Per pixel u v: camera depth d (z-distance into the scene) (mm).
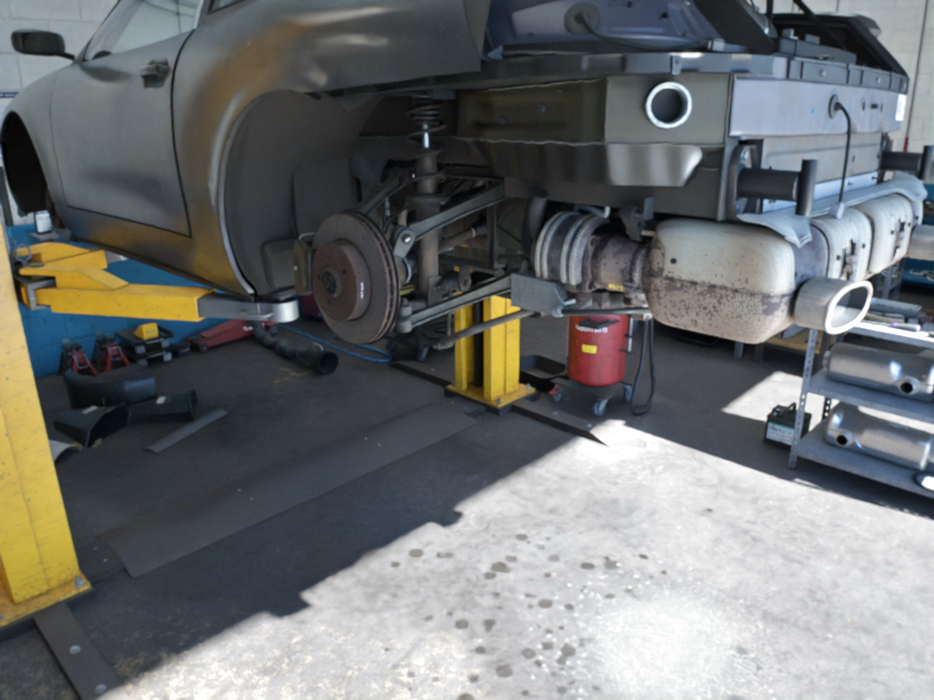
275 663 2370
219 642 2463
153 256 2426
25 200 3510
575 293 1566
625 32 1086
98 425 4198
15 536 2467
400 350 5520
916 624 2502
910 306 3458
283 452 3874
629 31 1086
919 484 3200
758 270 1191
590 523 3191
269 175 1936
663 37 1084
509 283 1851
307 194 2021
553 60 1091
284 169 1960
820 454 3528
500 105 1364
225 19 1758
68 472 3643
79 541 3045
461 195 2293
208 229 1938
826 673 2293
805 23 1940
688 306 1307
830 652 2385
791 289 1198
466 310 4480
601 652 2417
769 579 2782
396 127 1937
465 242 2323
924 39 6872
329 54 1364
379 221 2453
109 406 4297
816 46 1535
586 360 4273
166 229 2238
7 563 2464
